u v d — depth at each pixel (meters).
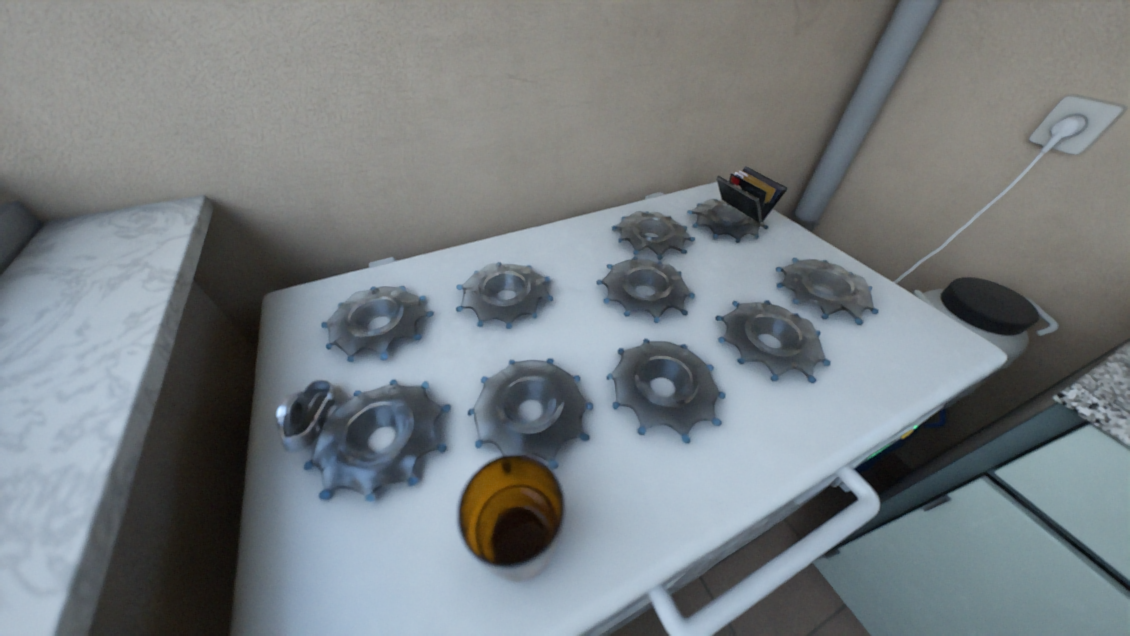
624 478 0.393
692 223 0.735
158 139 0.486
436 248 0.764
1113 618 0.509
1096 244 0.743
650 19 0.657
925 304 0.585
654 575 0.336
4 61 0.398
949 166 0.902
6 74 0.404
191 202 0.525
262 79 0.492
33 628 0.209
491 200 0.748
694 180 0.959
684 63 0.738
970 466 0.619
